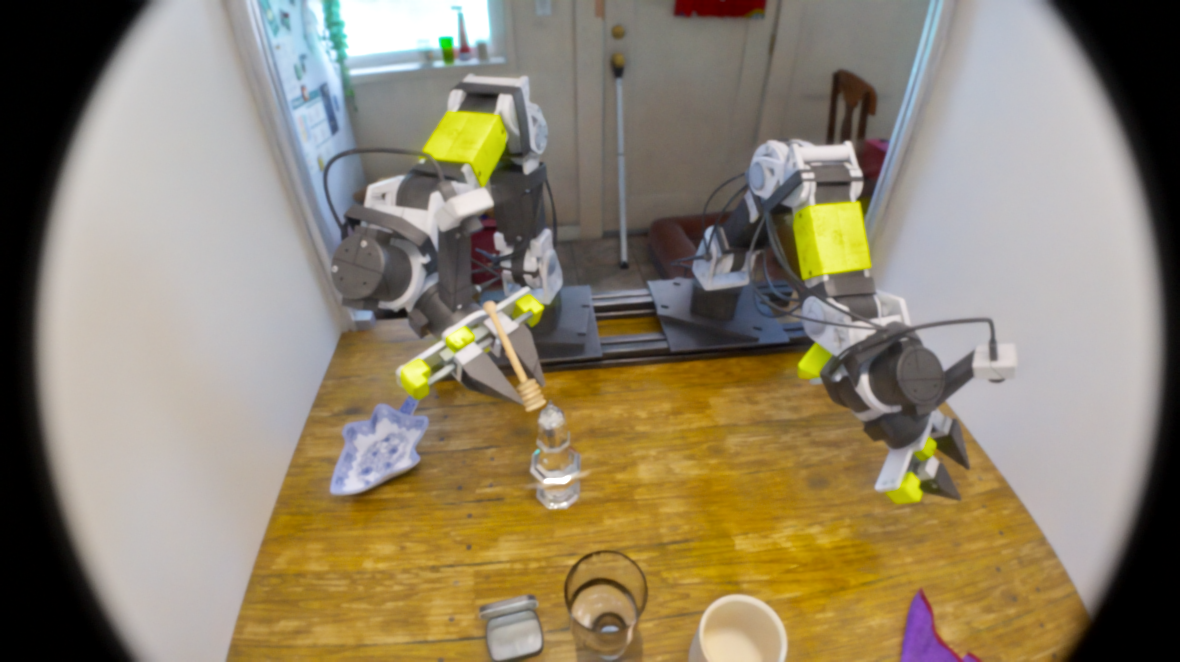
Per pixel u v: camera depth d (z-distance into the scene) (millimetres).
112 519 356
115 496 365
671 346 810
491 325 481
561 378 818
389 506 635
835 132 2725
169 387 455
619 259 2764
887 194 851
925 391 439
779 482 666
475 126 521
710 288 815
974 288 700
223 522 517
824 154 528
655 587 558
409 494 650
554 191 2728
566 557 586
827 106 2618
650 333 845
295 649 492
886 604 534
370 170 2495
